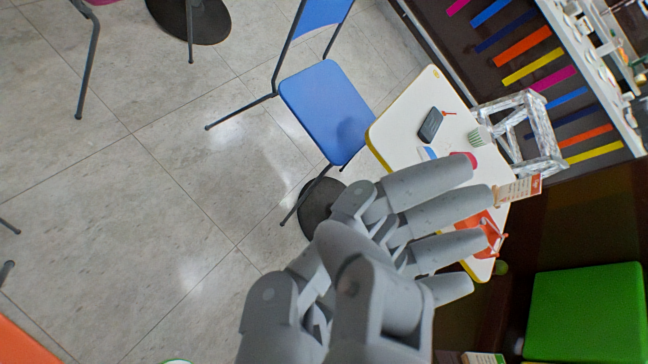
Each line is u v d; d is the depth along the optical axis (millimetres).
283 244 1496
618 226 1290
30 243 1005
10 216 999
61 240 1050
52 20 1249
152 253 1186
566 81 2301
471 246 132
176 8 1545
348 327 57
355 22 2426
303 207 1596
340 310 61
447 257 134
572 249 1451
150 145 1306
